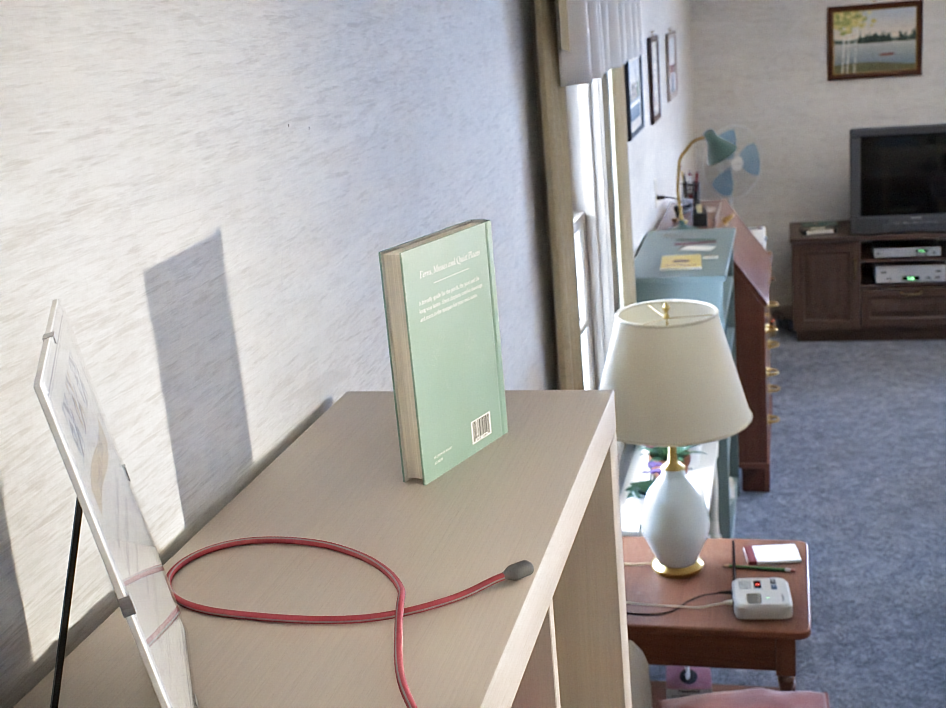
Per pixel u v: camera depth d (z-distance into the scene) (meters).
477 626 0.890
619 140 3.604
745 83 6.976
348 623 0.908
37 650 0.892
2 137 0.861
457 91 2.043
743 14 6.872
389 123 1.694
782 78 6.920
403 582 0.968
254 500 1.161
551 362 2.805
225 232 1.198
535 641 0.955
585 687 1.455
